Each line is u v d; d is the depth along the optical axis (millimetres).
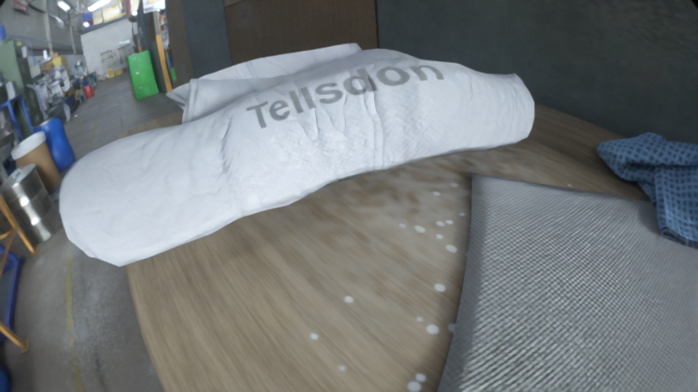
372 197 233
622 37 255
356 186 246
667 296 115
